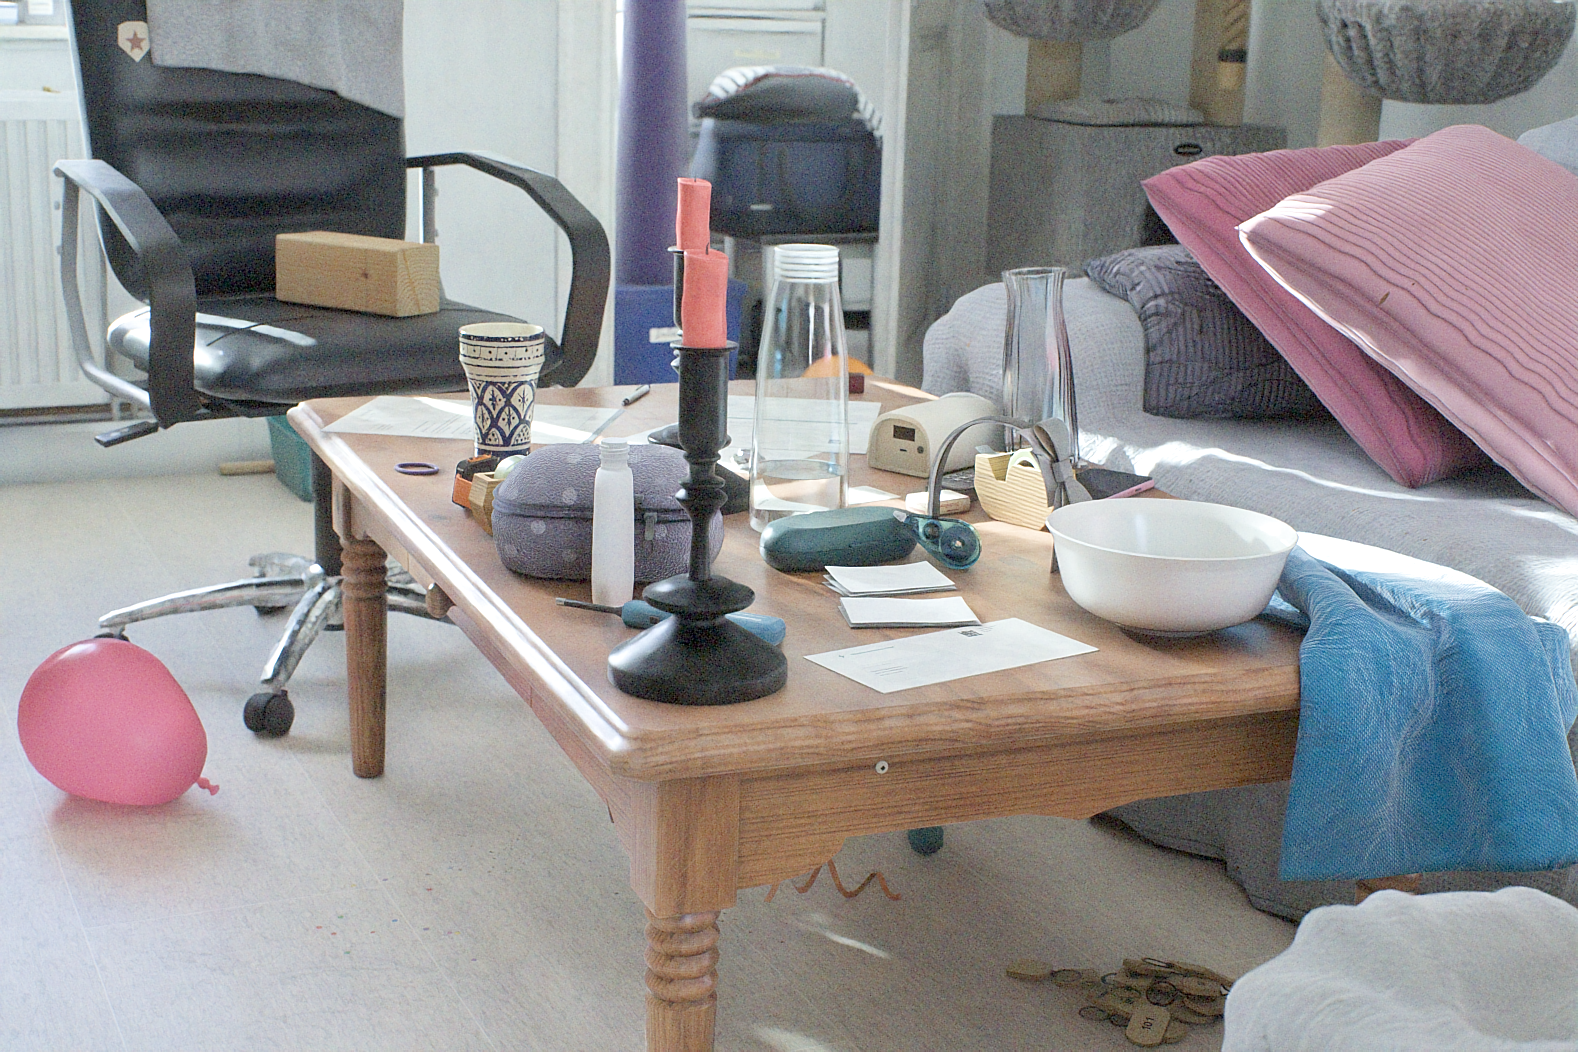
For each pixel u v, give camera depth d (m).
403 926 2.241
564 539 1.824
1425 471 2.388
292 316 2.845
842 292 6.076
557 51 4.331
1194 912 2.334
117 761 2.468
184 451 4.175
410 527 2.042
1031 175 4.143
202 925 2.229
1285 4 4.305
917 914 2.308
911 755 1.615
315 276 2.904
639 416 2.542
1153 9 3.803
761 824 1.581
